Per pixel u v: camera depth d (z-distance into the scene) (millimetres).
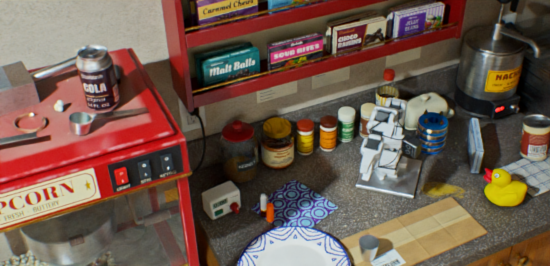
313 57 1727
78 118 1216
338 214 1725
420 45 1838
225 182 1731
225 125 1853
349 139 1962
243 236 1666
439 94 2155
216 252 1626
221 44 1685
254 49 1643
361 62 1775
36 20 1449
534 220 1700
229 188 1710
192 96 1593
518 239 1673
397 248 1621
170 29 1540
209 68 1600
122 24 1544
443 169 1865
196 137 1831
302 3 1584
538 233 1703
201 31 1502
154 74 1658
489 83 1964
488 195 1740
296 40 1677
